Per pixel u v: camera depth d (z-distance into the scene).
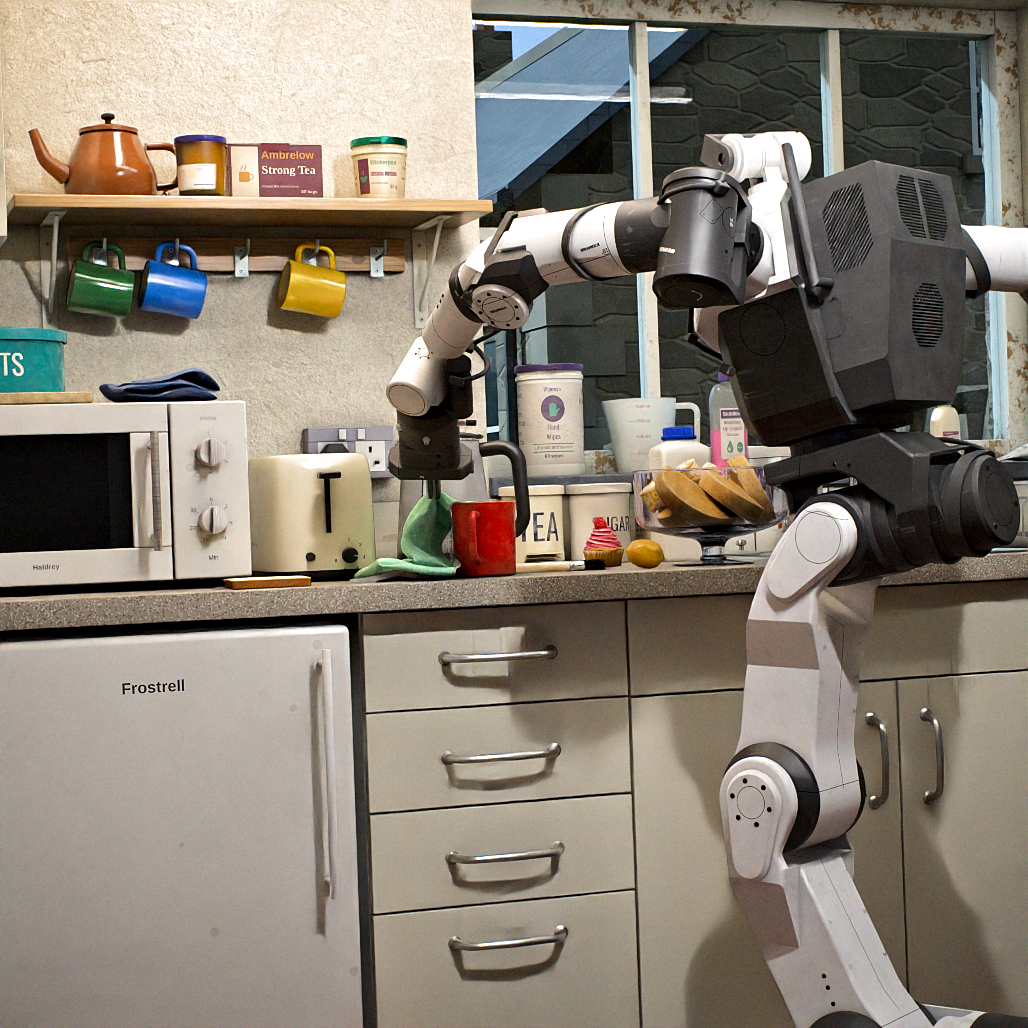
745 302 2.661
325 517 3.164
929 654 3.286
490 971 3.055
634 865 3.137
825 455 2.668
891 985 2.728
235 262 3.507
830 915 2.713
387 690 3.010
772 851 2.696
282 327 3.554
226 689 2.899
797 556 2.668
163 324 3.491
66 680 2.831
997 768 3.322
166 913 2.870
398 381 2.894
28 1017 2.811
